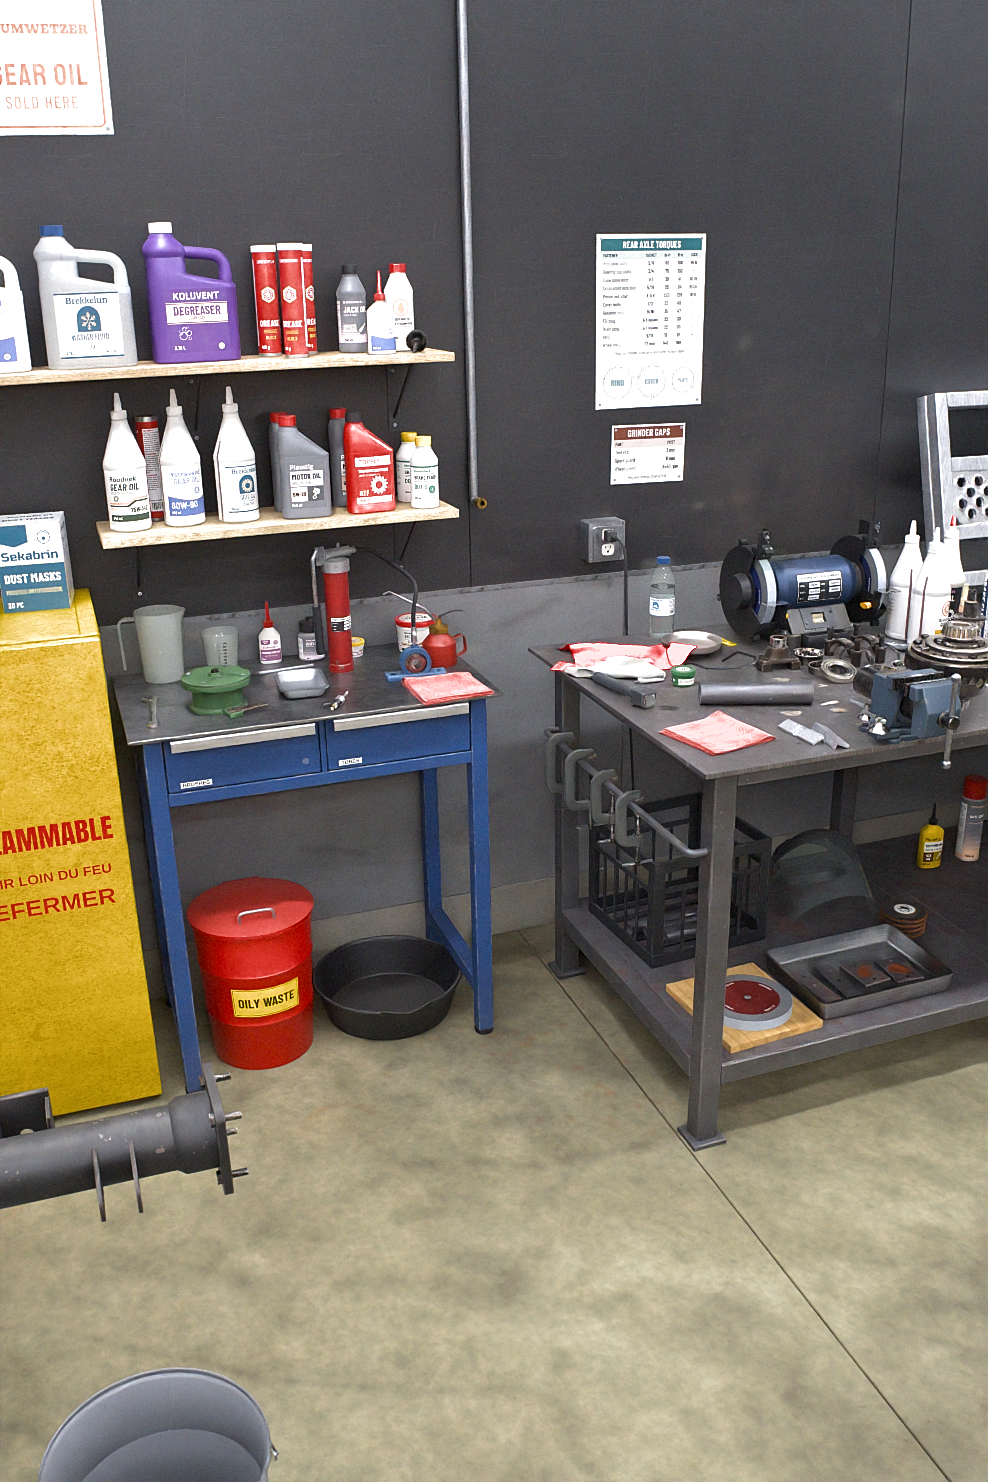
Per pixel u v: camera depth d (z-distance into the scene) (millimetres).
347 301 2808
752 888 3433
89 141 2624
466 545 3211
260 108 2713
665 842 3725
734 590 3092
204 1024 3224
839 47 3100
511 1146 2752
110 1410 1722
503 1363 2196
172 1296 2355
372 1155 2733
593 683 2881
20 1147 1388
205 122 2686
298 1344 2244
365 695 2834
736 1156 2702
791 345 3329
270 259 2738
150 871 3158
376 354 2782
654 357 3209
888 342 3424
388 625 3212
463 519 3185
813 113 3136
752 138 3105
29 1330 2278
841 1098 2881
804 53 3076
